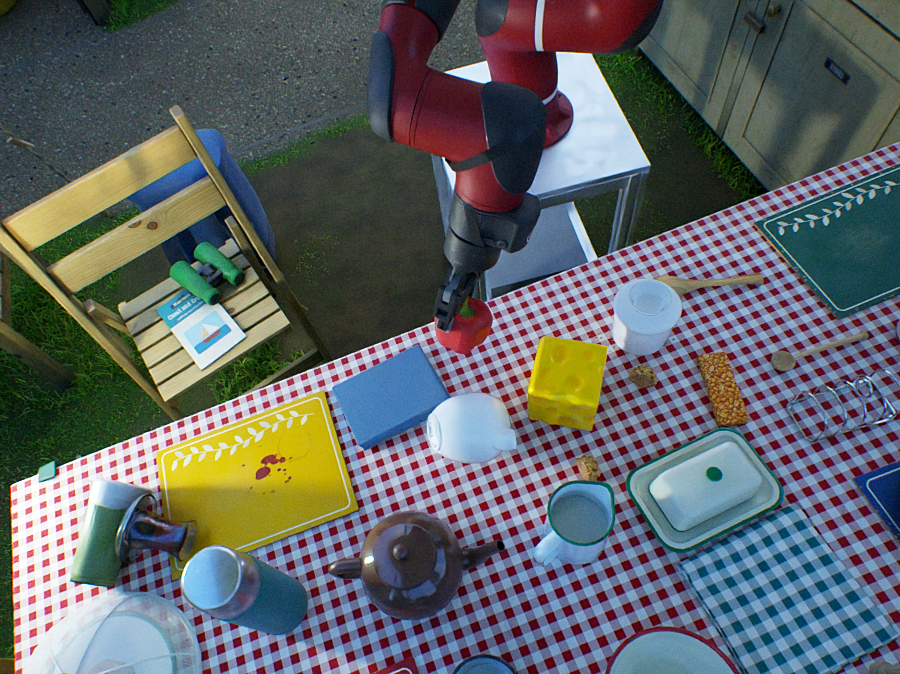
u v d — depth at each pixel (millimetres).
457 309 878
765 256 1081
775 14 1667
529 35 1081
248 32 2866
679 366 1009
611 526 794
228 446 1053
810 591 829
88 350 2126
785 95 1739
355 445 1026
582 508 877
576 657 836
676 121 2240
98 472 1071
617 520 911
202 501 1013
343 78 2617
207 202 1435
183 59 2841
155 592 959
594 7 1013
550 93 1309
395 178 2307
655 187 2115
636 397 995
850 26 1468
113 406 2016
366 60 2650
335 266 2155
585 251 1854
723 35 1886
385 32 684
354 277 2121
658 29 2184
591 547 821
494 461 979
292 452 1031
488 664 845
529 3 1046
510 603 879
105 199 1327
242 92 2670
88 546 935
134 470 1062
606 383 1013
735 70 1893
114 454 1083
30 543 1027
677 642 799
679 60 2136
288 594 840
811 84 1639
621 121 1377
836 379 962
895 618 805
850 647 792
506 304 1111
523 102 659
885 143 1495
